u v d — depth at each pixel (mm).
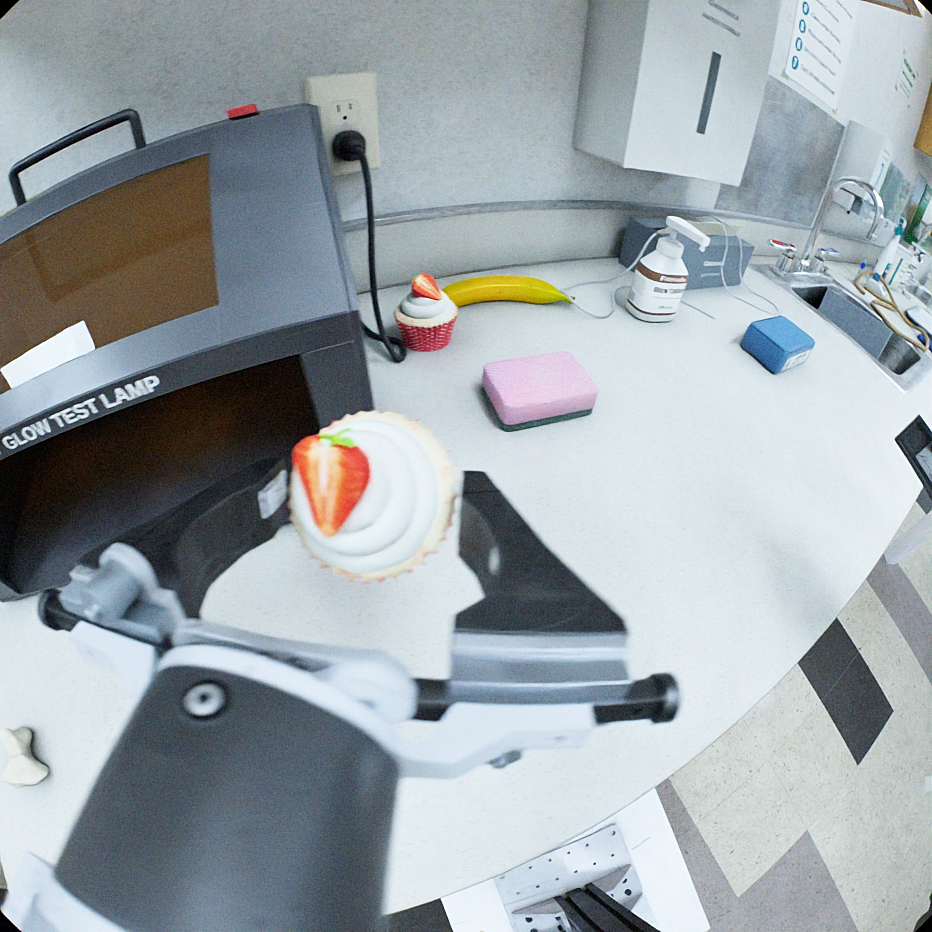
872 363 539
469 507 137
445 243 531
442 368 431
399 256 519
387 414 167
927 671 902
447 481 158
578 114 451
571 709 79
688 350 483
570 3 317
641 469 353
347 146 334
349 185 433
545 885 401
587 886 389
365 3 264
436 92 380
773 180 661
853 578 279
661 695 81
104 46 171
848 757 784
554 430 379
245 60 266
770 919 503
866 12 287
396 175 447
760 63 335
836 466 368
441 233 517
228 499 129
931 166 753
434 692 82
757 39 301
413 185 467
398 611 268
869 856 530
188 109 278
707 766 857
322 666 67
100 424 354
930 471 160
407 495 143
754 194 677
